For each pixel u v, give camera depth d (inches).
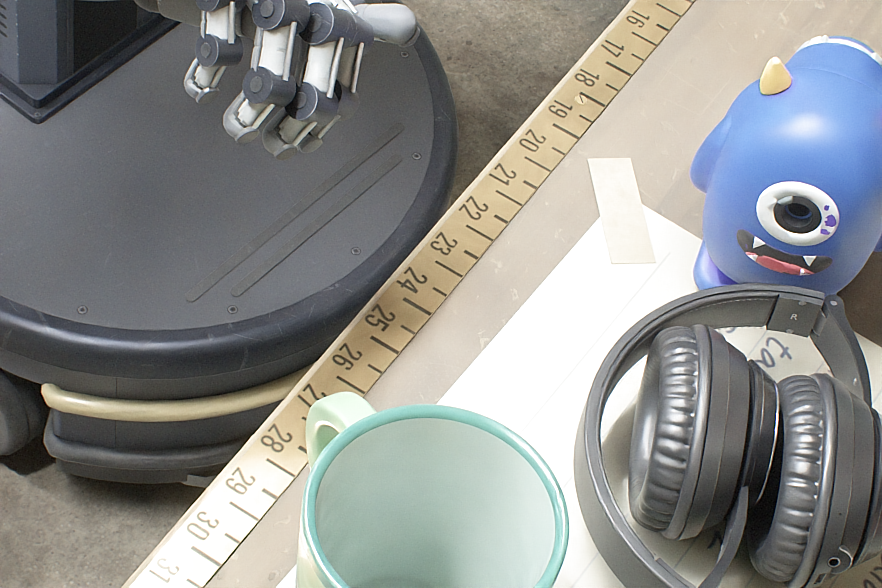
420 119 72.06
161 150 69.71
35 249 66.58
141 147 69.68
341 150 70.75
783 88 33.06
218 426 69.81
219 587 31.27
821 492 30.54
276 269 67.39
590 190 36.93
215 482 32.37
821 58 33.90
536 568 28.54
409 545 30.92
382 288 35.07
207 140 70.24
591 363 34.66
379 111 72.03
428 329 34.65
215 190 69.00
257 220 68.48
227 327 65.82
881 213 33.15
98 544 72.18
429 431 28.73
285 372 68.90
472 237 35.88
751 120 33.25
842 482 30.59
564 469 33.35
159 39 72.69
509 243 35.96
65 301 65.53
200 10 32.21
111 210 67.93
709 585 30.18
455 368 34.25
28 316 65.04
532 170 36.97
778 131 32.63
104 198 68.18
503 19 89.98
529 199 36.61
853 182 32.53
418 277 35.21
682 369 31.28
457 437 28.78
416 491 29.84
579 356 34.72
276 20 29.41
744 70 39.22
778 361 35.21
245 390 68.40
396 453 29.01
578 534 32.66
